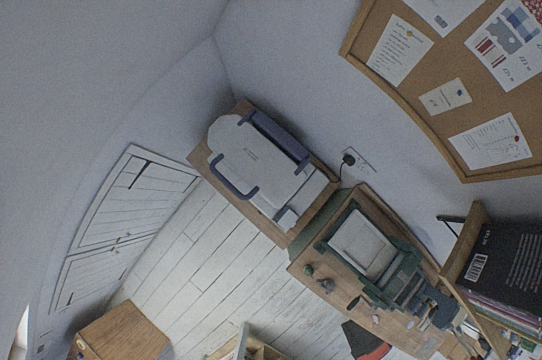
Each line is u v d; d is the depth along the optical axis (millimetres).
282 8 300
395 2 150
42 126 129
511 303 104
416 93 250
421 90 237
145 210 1083
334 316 1487
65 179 323
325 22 272
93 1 75
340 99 445
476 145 207
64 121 183
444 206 409
